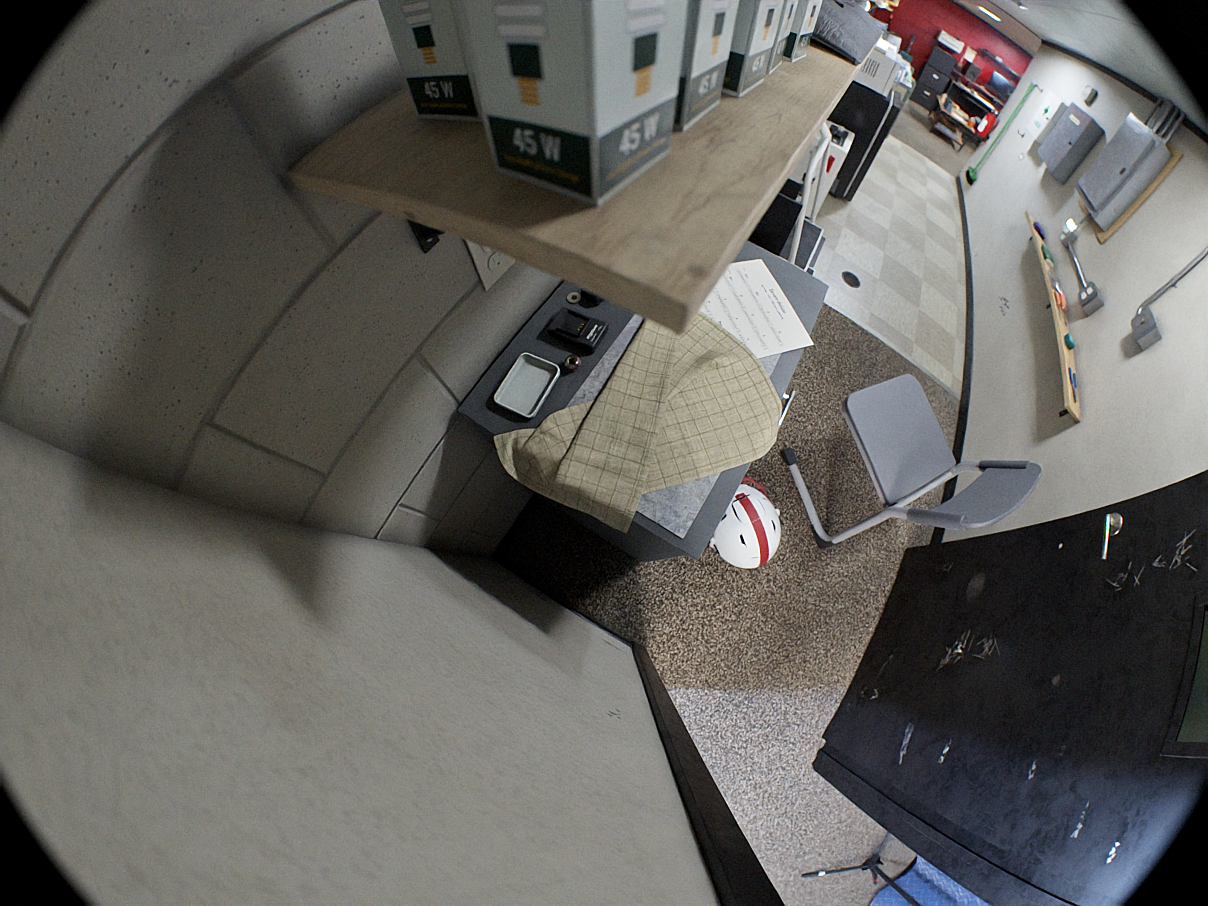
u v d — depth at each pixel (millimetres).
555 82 101
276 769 107
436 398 579
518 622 731
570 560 1385
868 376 1601
